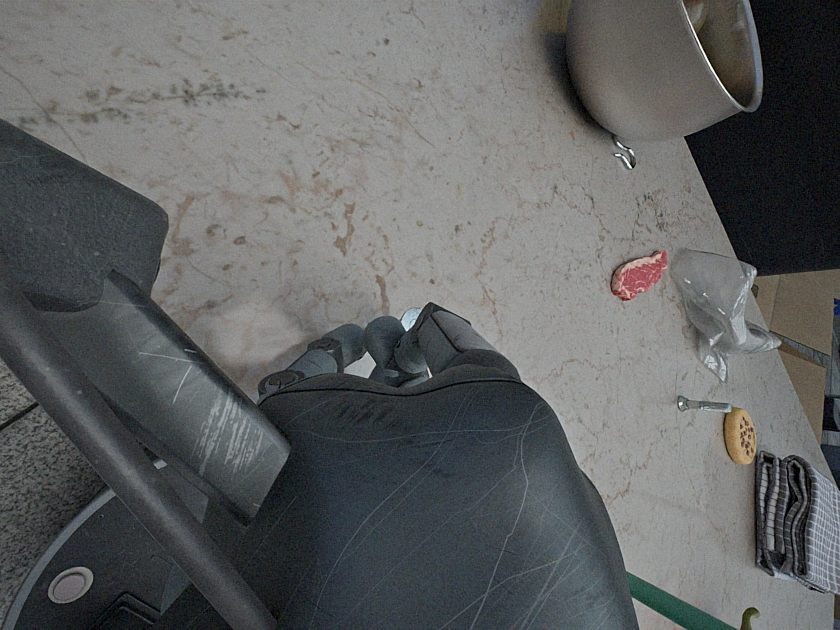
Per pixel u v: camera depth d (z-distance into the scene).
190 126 0.185
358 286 0.226
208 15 0.197
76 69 0.163
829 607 0.667
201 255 0.180
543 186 0.345
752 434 0.526
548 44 0.382
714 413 0.495
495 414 0.058
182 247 0.176
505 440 0.055
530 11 0.371
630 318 0.404
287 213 0.207
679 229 0.509
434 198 0.269
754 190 0.742
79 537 0.509
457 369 0.072
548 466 0.054
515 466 0.053
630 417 0.378
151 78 0.178
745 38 0.386
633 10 0.287
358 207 0.233
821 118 0.617
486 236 0.294
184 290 0.175
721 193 0.786
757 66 0.375
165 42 0.184
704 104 0.314
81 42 0.165
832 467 3.337
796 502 0.498
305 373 0.141
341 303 0.218
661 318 0.445
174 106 0.182
